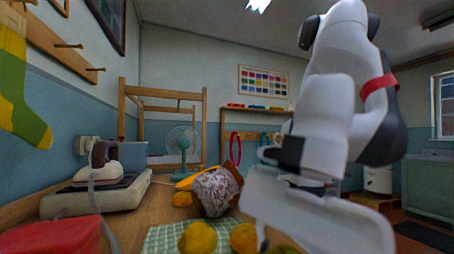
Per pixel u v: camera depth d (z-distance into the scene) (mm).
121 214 447
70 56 583
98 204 426
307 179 505
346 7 360
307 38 486
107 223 400
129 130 1433
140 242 330
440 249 1549
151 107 1627
